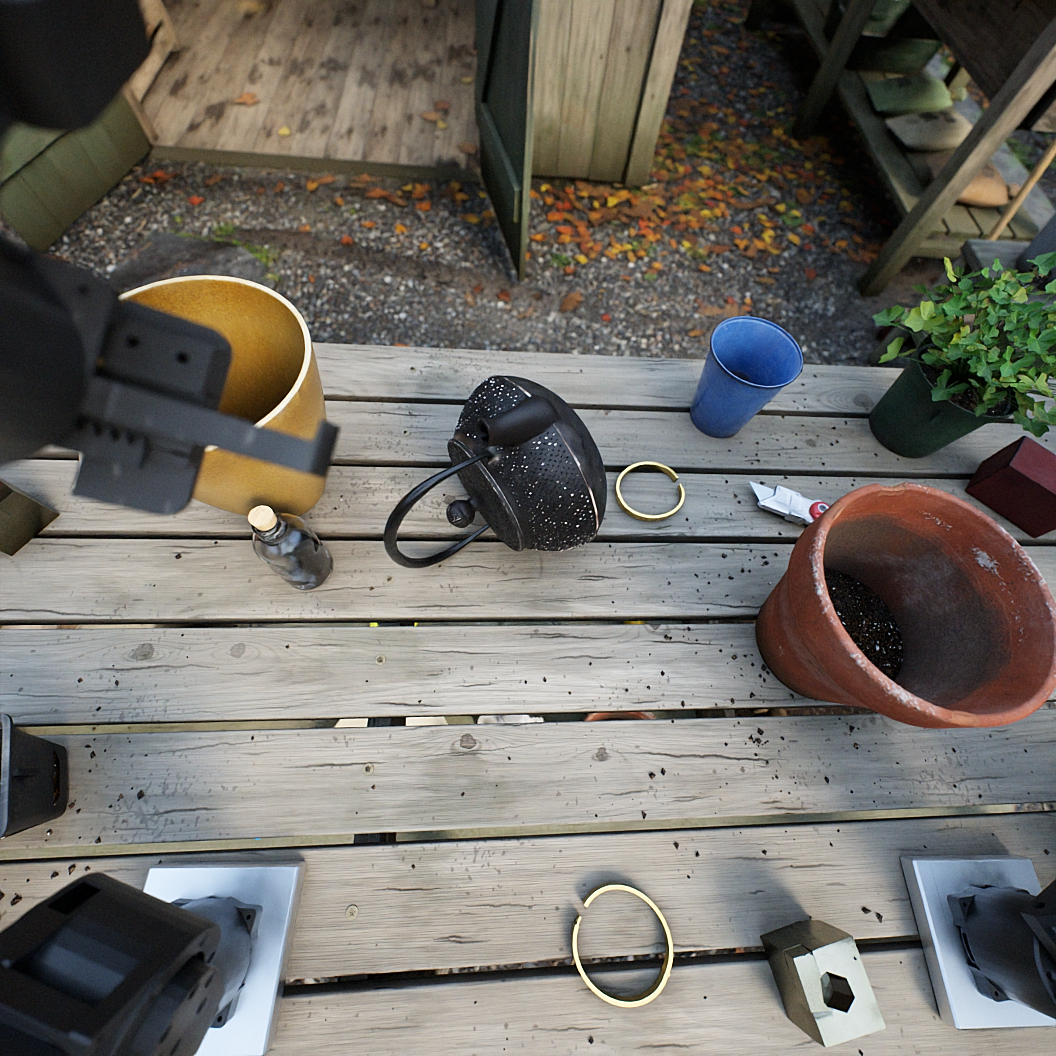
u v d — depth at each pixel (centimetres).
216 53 220.8
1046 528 48.8
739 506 48.8
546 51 166.1
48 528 41.8
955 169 150.0
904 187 183.4
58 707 36.2
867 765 39.5
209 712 36.9
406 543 44.0
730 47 270.5
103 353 13.7
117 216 172.7
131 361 13.9
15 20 9.2
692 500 48.6
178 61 215.4
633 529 46.7
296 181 188.3
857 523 36.9
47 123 10.7
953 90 202.8
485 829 78.0
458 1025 30.7
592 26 160.9
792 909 34.9
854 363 173.7
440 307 167.3
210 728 80.6
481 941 32.6
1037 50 127.2
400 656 39.8
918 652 38.1
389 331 161.0
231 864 32.1
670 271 186.2
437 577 43.0
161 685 37.4
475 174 199.5
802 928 33.4
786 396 55.6
